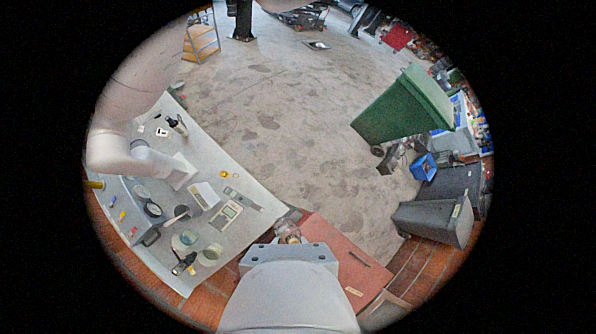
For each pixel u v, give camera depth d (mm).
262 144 1445
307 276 61
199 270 398
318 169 1507
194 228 431
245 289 53
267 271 67
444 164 1583
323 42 2087
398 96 904
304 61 1833
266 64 1684
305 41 1983
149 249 369
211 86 1466
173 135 476
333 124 1661
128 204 308
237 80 1546
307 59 1859
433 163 1672
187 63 1469
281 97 1603
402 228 1454
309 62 1848
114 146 156
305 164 1490
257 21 1962
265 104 1544
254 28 1875
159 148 455
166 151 460
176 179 409
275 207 502
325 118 1656
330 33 2281
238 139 1408
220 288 512
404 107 940
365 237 1463
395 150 1593
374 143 1589
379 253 1458
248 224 473
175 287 317
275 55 1759
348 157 1609
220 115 1420
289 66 1749
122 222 289
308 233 483
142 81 84
